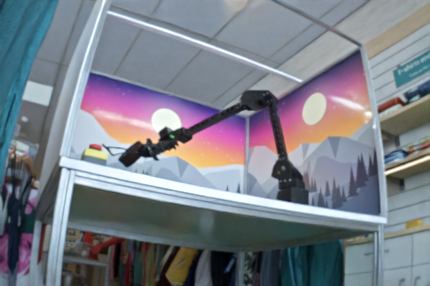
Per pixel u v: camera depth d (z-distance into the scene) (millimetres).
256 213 1214
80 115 2246
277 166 1410
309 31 3167
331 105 2075
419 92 1828
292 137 2325
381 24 2532
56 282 846
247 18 3087
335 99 2056
